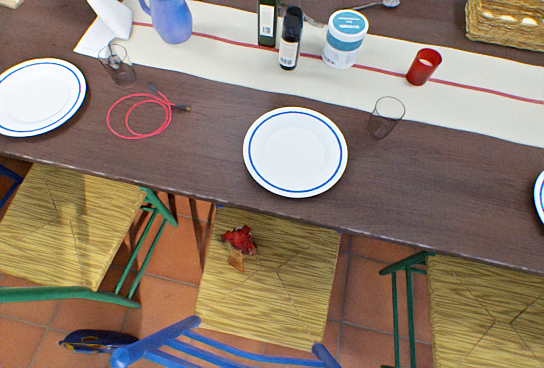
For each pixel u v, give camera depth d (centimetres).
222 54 91.5
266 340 88.4
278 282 94.7
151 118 81.9
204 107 83.7
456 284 95.6
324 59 90.5
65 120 78.7
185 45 92.7
